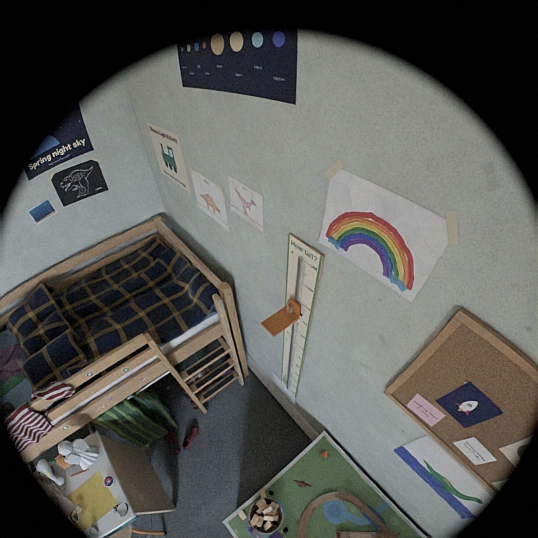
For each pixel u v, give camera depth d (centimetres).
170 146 115.3
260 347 174.9
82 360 119.7
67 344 116.1
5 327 148.8
